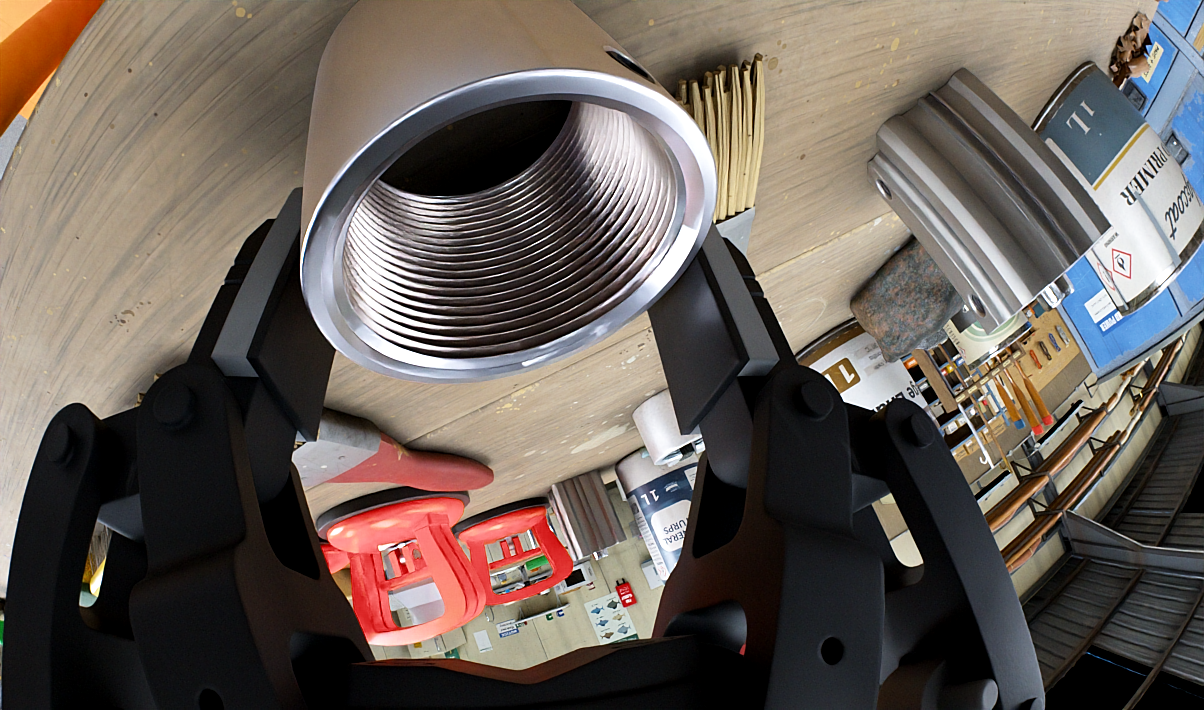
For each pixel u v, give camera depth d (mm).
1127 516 3104
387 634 256
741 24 80
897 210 147
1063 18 87
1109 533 2820
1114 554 2675
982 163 107
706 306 64
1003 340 329
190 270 76
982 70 113
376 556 296
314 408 58
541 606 5225
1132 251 122
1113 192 124
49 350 62
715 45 84
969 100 110
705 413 67
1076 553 3487
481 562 435
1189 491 1933
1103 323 1258
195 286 80
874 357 326
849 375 329
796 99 106
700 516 60
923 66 106
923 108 121
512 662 5003
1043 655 2641
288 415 52
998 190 104
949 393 2814
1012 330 324
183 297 81
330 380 136
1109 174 123
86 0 216
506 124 85
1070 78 126
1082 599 2803
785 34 85
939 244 128
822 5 79
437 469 218
